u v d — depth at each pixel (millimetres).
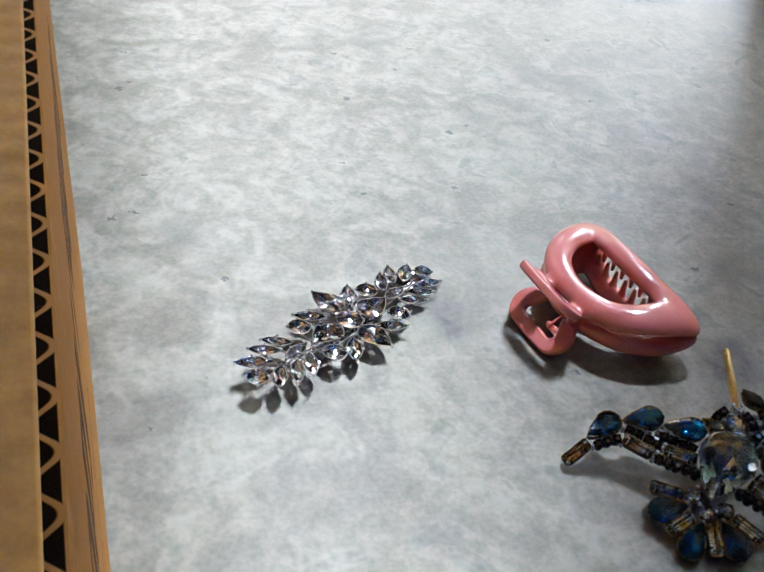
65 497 92
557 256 392
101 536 221
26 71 153
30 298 103
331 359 355
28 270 106
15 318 100
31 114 144
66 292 160
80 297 310
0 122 128
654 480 324
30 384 94
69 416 115
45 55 200
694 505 320
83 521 125
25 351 97
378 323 376
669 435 332
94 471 226
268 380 341
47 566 87
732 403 335
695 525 314
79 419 156
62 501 92
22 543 80
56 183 171
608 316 369
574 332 376
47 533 89
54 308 112
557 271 386
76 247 324
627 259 387
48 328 110
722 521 315
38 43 161
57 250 138
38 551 80
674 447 329
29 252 109
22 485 85
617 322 368
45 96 162
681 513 316
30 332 99
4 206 115
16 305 102
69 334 152
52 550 88
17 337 98
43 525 90
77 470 123
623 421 336
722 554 309
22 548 80
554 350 375
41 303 113
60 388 104
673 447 329
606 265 406
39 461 88
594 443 333
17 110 131
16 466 86
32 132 140
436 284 403
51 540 89
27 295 103
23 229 112
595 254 415
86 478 159
